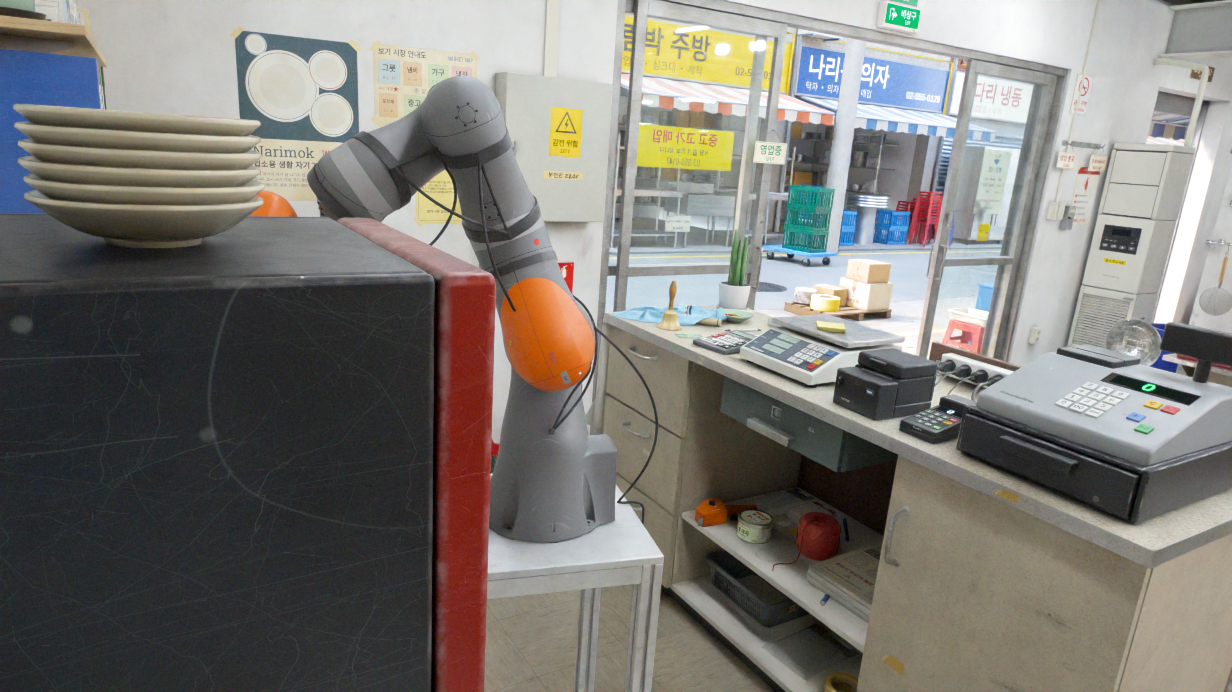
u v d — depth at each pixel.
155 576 0.415
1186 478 1.396
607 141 3.430
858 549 2.233
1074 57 5.213
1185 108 6.518
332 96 2.925
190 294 0.389
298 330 0.420
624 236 3.786
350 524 0.465
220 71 2.720
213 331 0.399
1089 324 5.962
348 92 2.950
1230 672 1.664
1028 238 5.546
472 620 0.529
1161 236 5.571
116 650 0.415
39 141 0.433
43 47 1.516
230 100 2.758
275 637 0.459
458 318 0.466
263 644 0.456
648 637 1.453
